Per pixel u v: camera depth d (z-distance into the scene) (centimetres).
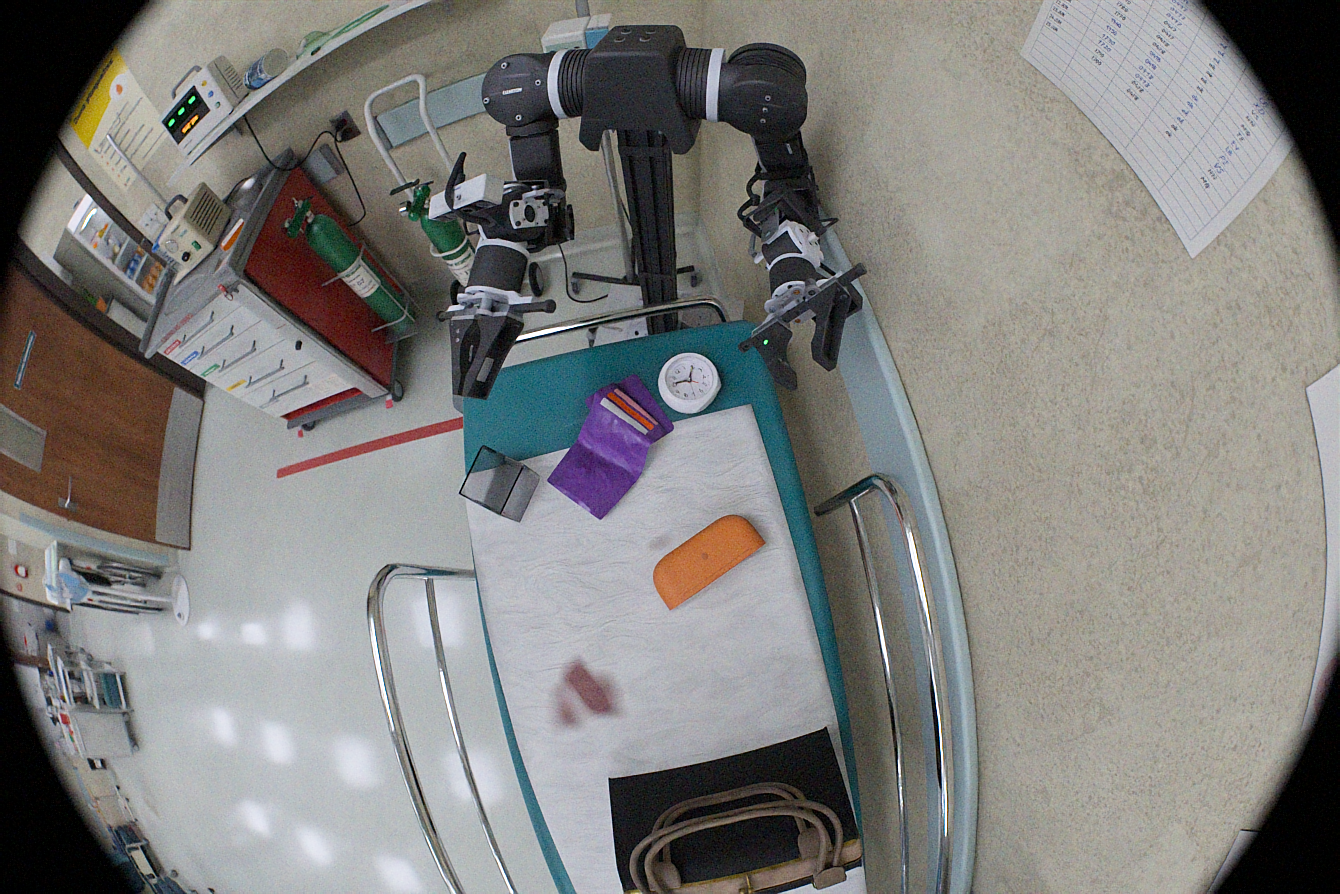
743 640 58.5
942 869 29.8
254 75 37.2
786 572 60.9
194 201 52.9
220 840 81.7
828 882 28.1
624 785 50.2
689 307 79.8
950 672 45.9
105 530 74.0
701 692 56.7
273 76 41.3
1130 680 18.3
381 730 122.4
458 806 114.6
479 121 103.2
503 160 121.7
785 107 37.4
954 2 18.2
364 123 85.6
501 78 37.5
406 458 152.0
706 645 58.6
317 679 127.0
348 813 108.8
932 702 37.8
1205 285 10.1
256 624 132.4
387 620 135.0
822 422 89.9
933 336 45.4
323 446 155.1
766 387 69.2
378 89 70.8
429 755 120.5
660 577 56.5
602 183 143.7
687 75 36.3
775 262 46.2
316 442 155.8
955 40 21.7
